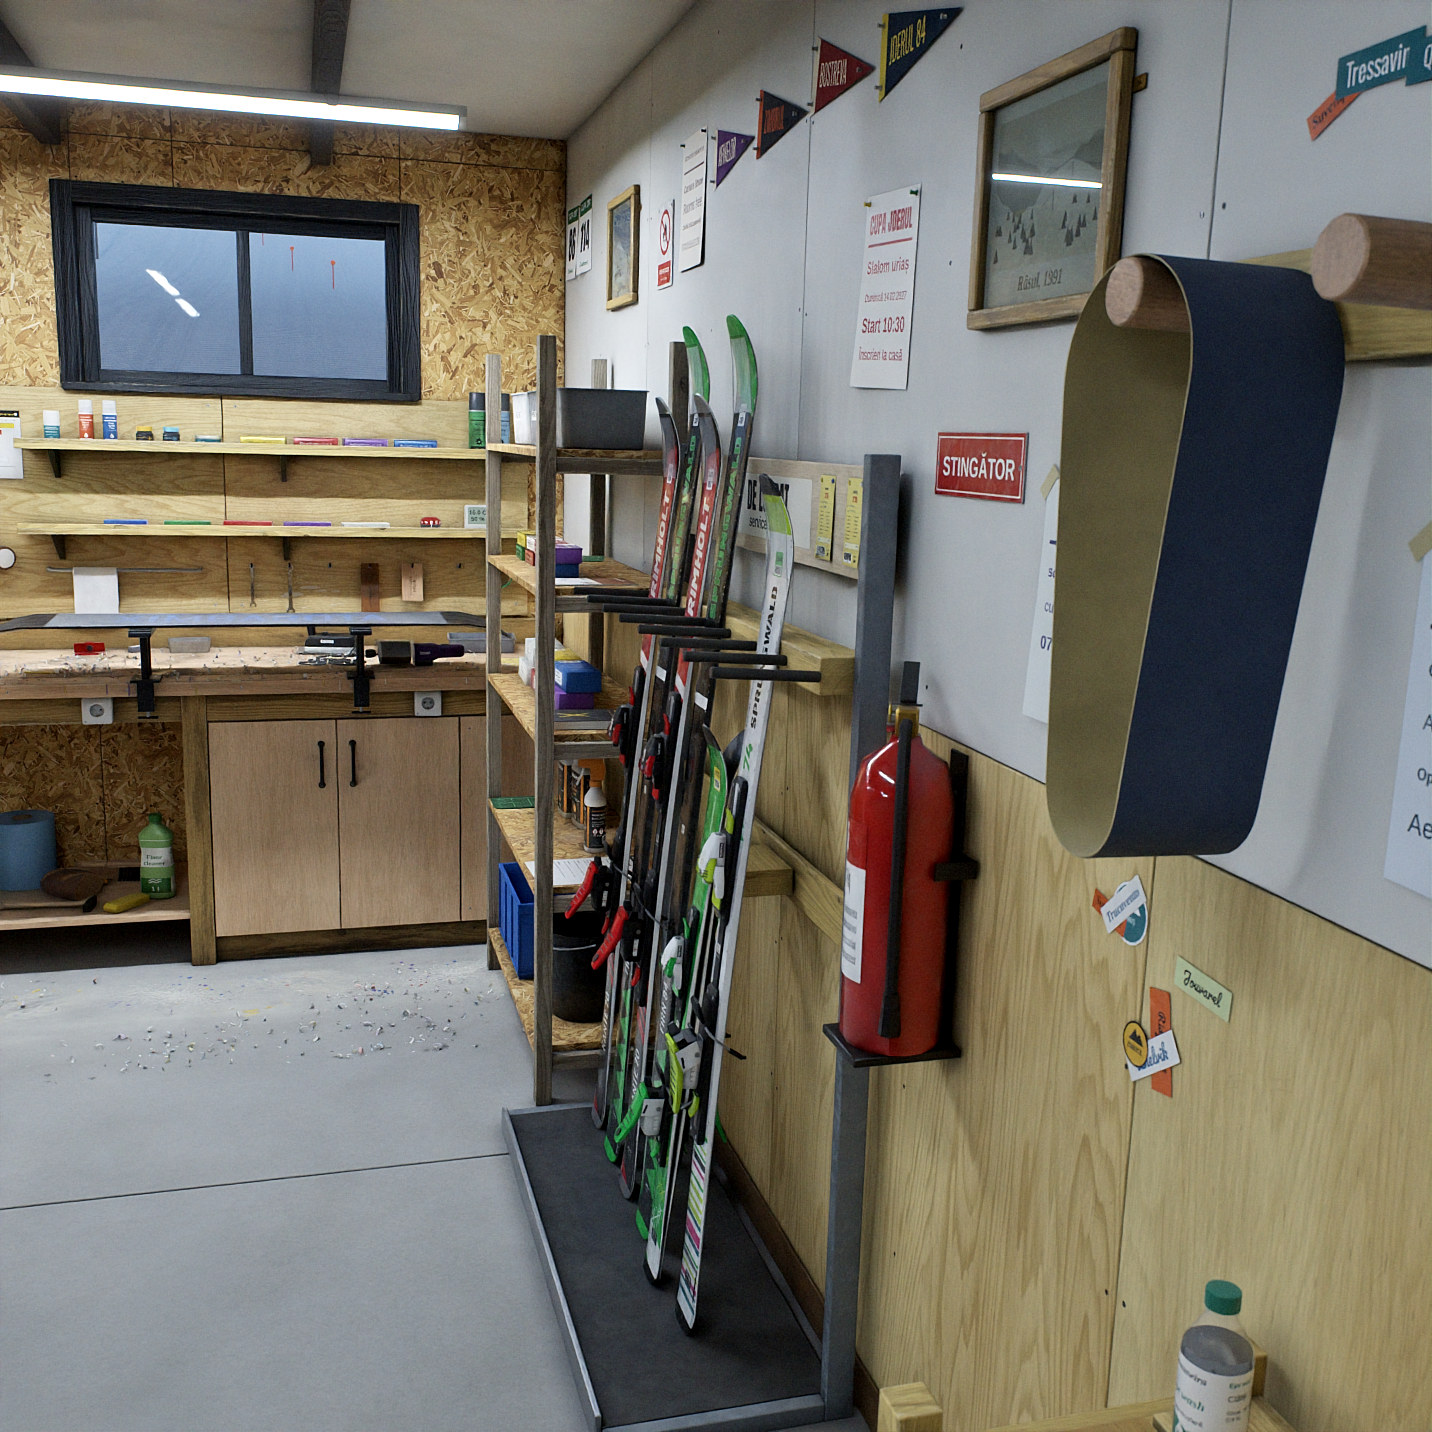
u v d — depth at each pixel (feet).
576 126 15.181
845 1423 8.046
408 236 15.643
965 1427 6.867
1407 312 3.866
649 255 12.353
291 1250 9.574
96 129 14.653
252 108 11.853
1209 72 4.780
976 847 6.595
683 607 9.869
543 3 10.847
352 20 11.451
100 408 15.091
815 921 8.330
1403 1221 4.060
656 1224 9.112
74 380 15.011
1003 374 6.226
